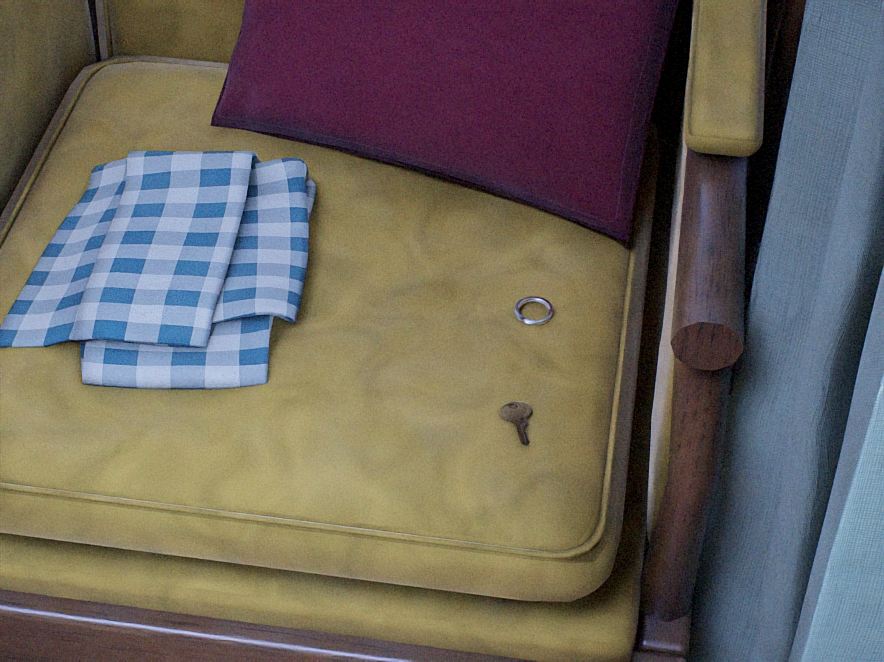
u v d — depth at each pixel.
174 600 1.238
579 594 1.169
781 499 1.037
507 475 1.178
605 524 1.175
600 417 1.239
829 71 0.921
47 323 1.269
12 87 1.464
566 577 1.152
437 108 1.347
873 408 0.747
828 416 0.958
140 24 1.633
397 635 1.225
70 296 1.282
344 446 1.194
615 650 1.202
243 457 1.188
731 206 1.110
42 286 1.306
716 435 1.107
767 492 1.155
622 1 1.304
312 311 1.299
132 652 1.259
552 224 1.369
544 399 1.228
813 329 0.932
